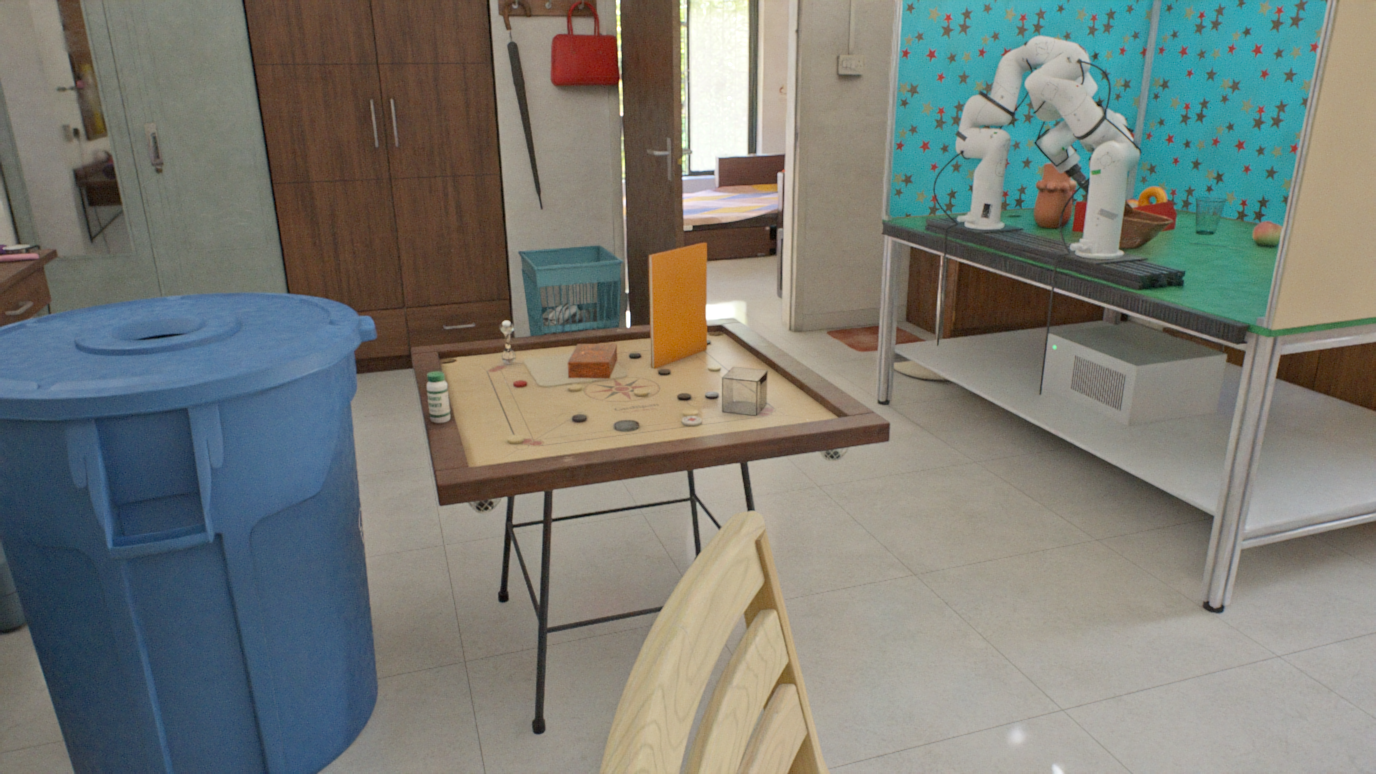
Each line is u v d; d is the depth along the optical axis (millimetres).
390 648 2284
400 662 2230
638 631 2341
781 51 8238
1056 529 2828
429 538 2809
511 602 2472
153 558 1577
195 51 3695
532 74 4112
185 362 1593
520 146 4188
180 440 1519
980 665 2200
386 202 4065
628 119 4152
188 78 3715
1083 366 3116
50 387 1475
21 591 1662
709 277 6148
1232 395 3228
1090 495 3045
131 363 1590
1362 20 1943
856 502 3011
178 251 3889
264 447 1610
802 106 4530
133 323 1790
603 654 2252
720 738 893
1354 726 1995
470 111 4059
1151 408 2974
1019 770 1876
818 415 1945
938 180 3680
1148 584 2531
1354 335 2262
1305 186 2031
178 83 3710
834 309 4940
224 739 1729
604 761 704
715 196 7514
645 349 2401
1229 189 3551
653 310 2201
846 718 2027
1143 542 2749
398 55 3905
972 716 2030
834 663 2211
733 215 6580
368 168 4001
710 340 2444
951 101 3594
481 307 4332
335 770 1894
